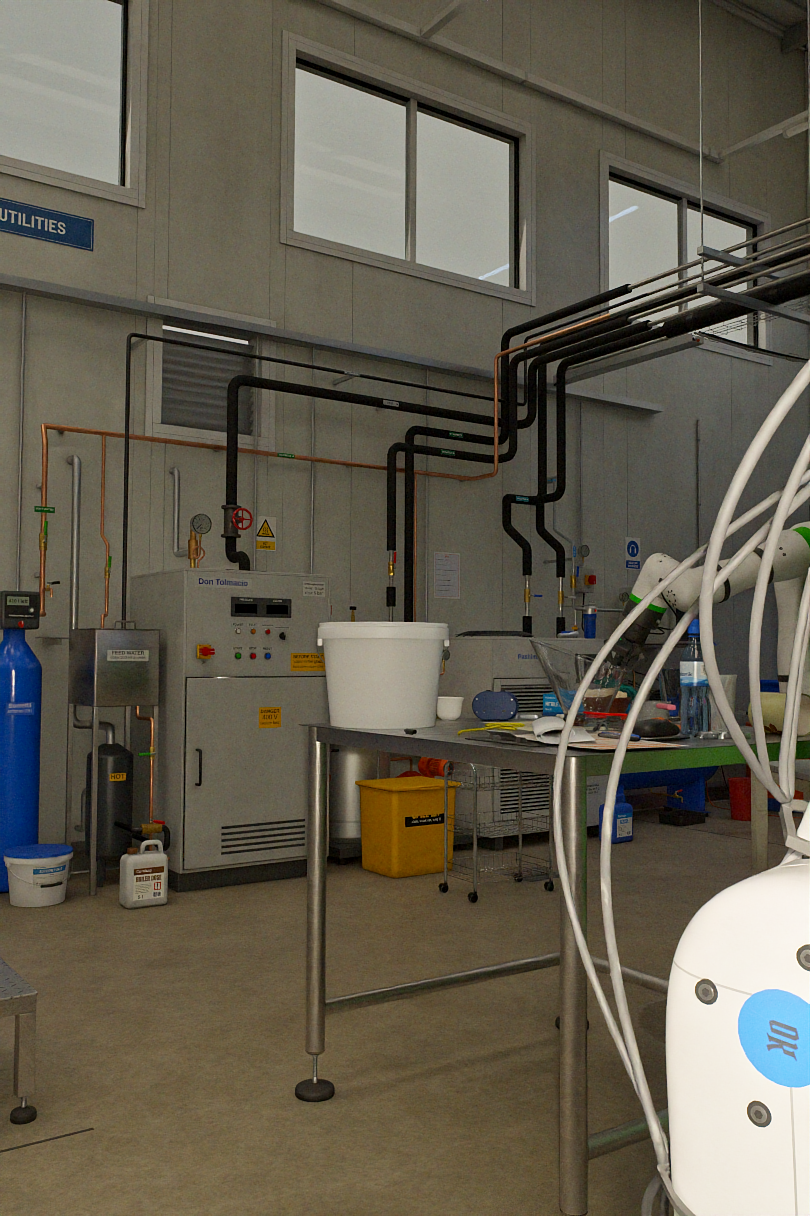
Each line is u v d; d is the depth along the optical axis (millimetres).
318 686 5370
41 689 5088
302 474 6253
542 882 5213
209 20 6020
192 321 5809
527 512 7234
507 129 7277
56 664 5403
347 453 6435
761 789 2941
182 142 5899
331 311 6408
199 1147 2395
